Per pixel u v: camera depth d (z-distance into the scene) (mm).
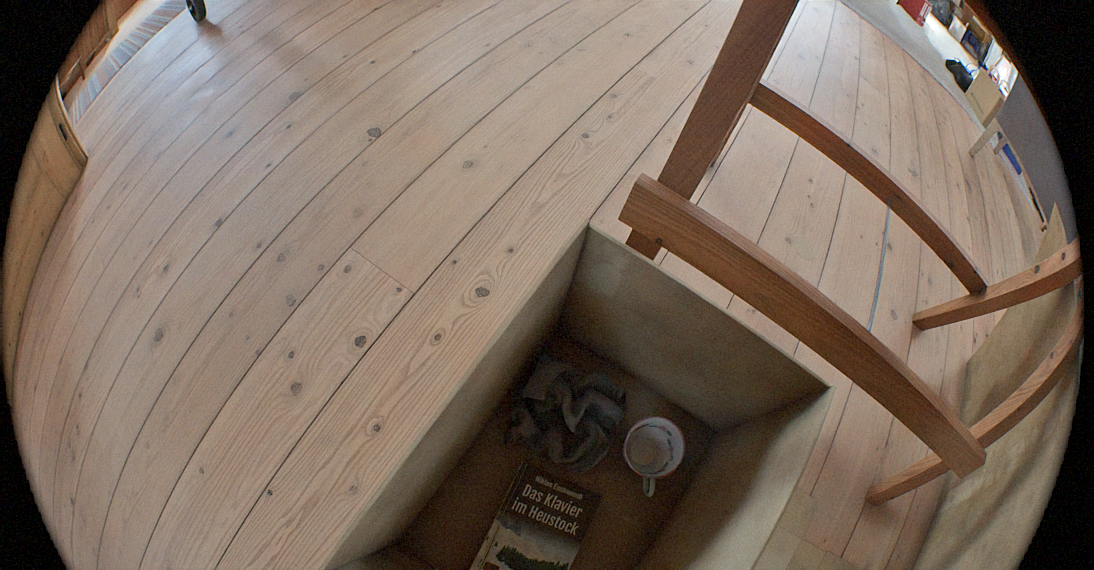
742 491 439
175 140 816
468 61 930
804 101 1003
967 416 637
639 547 582
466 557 561
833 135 575
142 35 1122
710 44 1050
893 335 749
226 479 562
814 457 647
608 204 796
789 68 1063
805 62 1099
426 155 813
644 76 952
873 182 589
